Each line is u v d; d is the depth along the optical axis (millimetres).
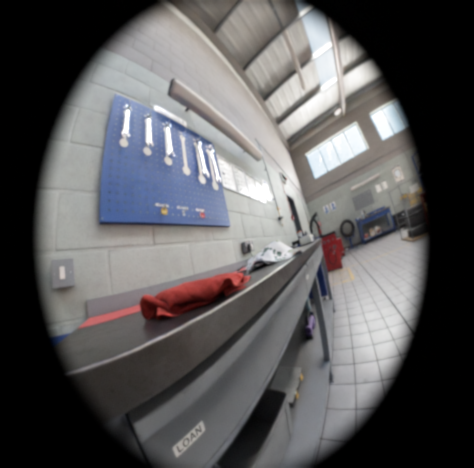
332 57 3345
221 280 181
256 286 238
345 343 1040
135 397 75
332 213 5967
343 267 3353
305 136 6607
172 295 174
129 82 727
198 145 1062
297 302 474
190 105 1004
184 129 1030
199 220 921
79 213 430
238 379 191
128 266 555
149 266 631
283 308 371
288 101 5057
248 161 1976
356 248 4803
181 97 920
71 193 410
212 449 122
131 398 73
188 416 121
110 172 543
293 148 7103
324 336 838
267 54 3464
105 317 317
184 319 144
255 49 3322
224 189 1300
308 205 6740
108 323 216
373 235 4521
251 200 1691
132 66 764
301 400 623
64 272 324
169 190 794
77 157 442
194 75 1472
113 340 111
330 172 5921
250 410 188
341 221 5699
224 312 168
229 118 1905
